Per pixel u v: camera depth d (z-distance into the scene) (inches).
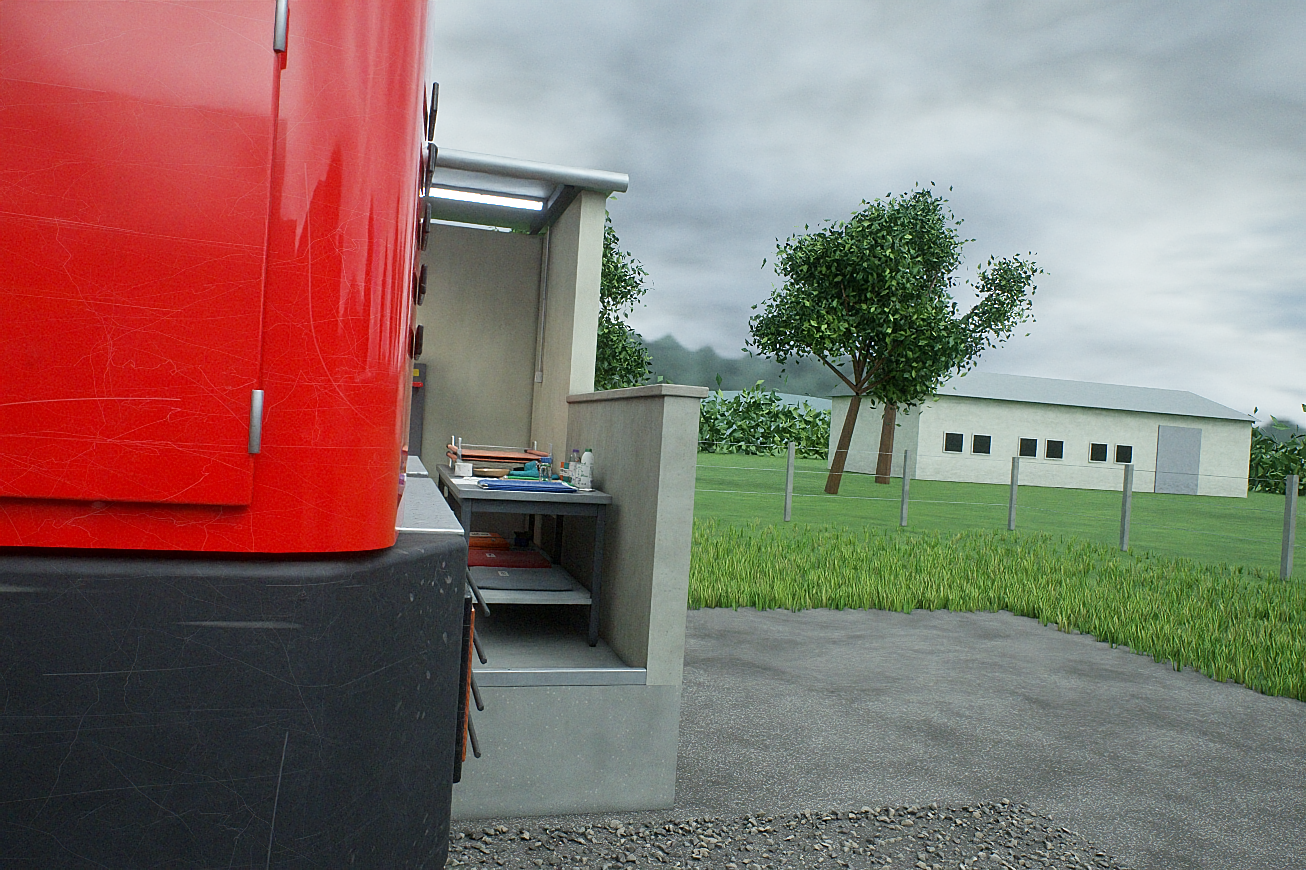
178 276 27.85
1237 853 140.97
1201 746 194.97
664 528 142.98
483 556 199.52
